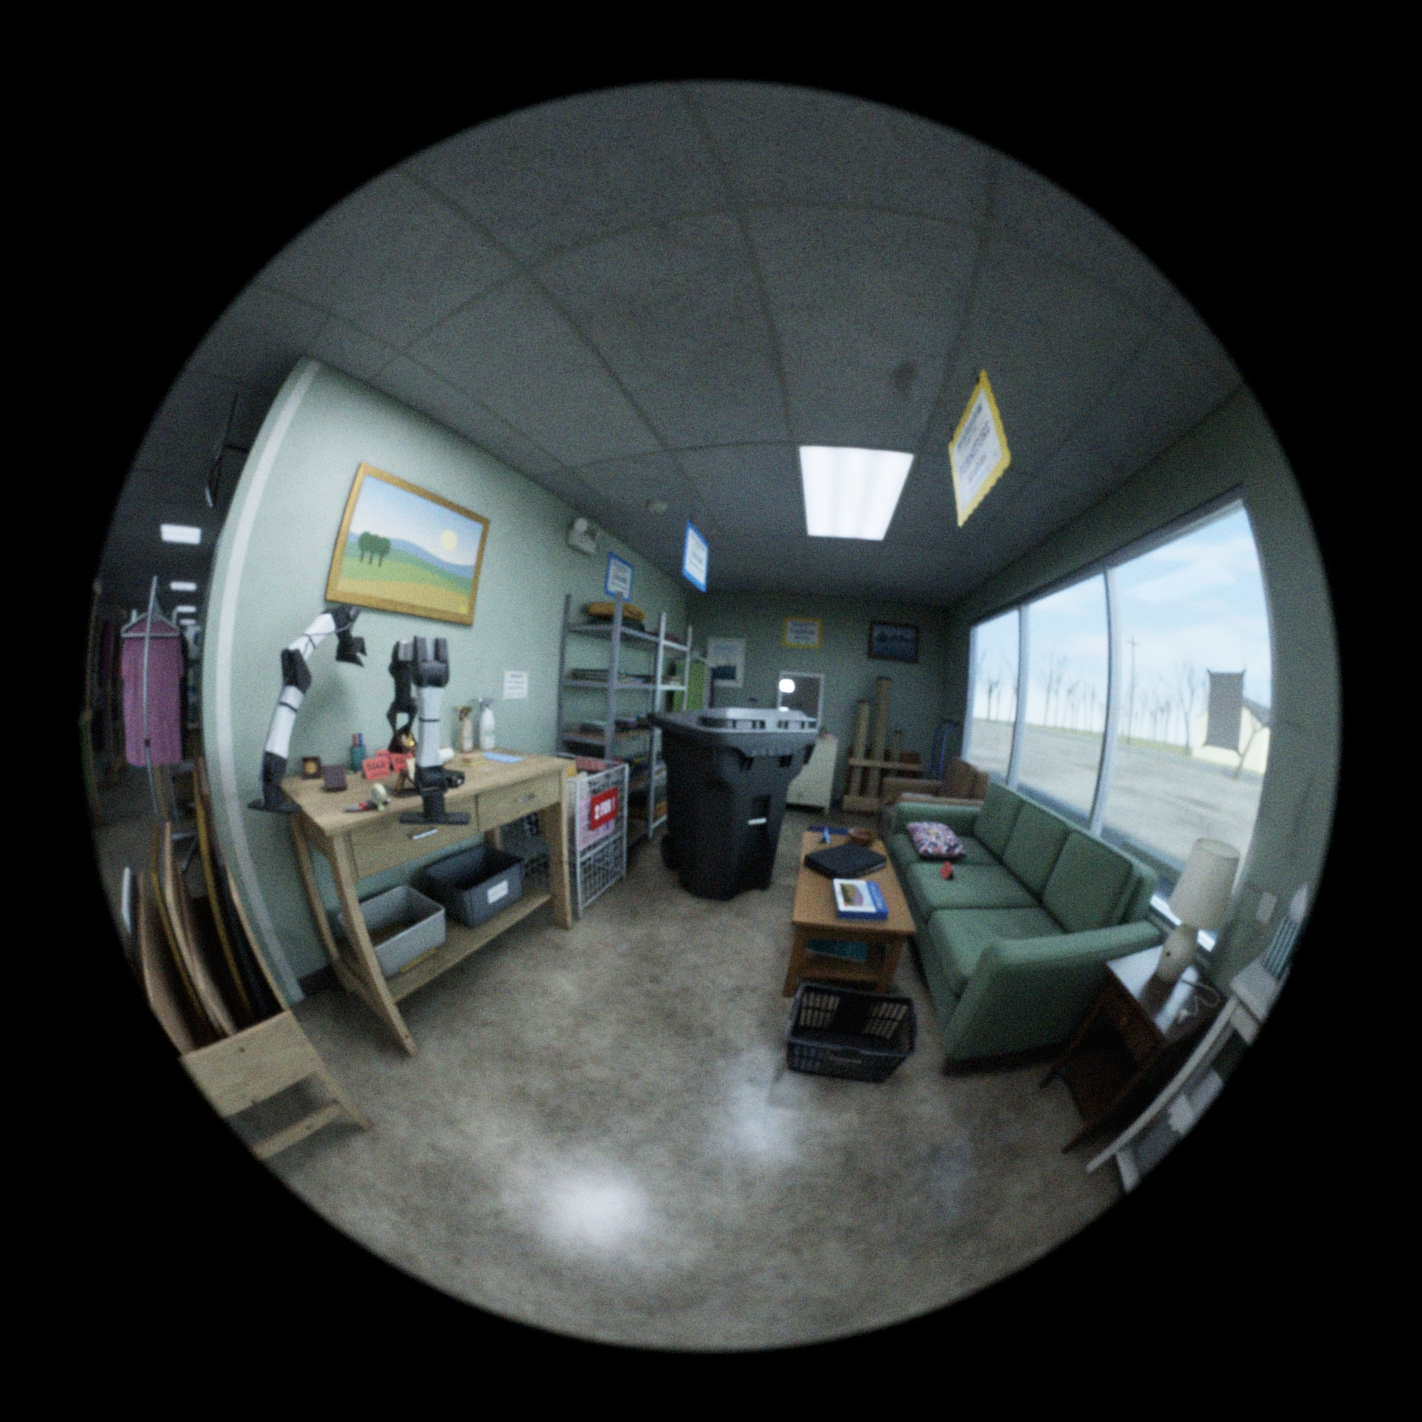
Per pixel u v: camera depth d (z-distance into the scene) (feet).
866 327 2.433
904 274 1.569
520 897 5.536
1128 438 2.014
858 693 14.276
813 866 5.929
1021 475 4.121
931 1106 2.337
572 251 1.551
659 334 2.894
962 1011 2.789
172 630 1.417
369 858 2.499
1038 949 2.523
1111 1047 1.588
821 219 1.174
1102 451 2.587
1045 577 6.028
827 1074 3.117
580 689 9.115
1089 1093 1.184
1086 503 3.930
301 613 2.725
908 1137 1.995
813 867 5.927
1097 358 1.273
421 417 3.540
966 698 11.124
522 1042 3.234
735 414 4.437
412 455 3.677
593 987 4.544
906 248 1.245
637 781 9.845
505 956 4.777
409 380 2.736
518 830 7.186
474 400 3.600
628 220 1.276
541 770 4.992
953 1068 2.708
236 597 1.773
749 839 7.659
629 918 6.500
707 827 7.286
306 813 2.137
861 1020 3.760
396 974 2.991
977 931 3.819
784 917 6.887
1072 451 2.978
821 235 1.364
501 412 4.040
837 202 0.933
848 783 14.490
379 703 4.079
